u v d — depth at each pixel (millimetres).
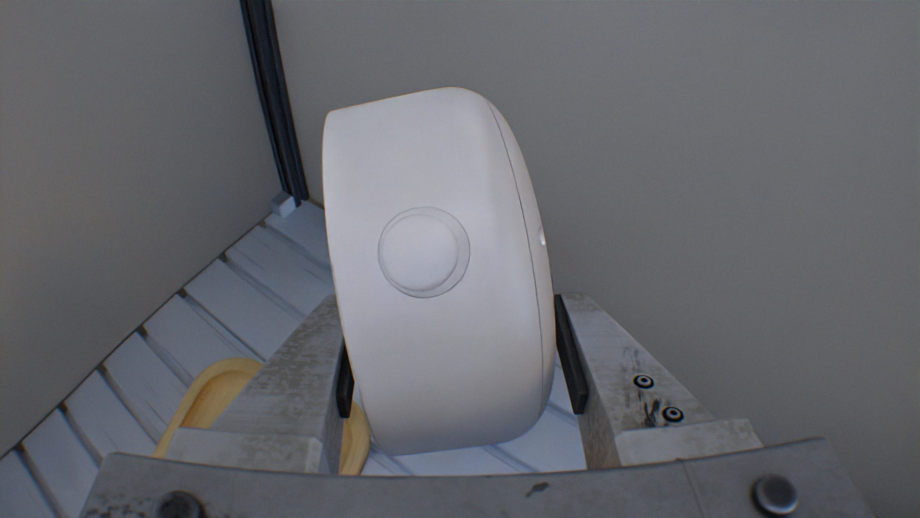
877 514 342
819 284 268
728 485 58
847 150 214
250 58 433
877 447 304
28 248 318
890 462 304
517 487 59
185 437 78
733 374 356
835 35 187
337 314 119
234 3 387
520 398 107
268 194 538
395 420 106
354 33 369
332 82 420
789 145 234
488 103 119
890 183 208
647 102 272
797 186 244
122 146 361
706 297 330
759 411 361
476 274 97
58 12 265
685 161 280
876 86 187
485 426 111
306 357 104
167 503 51
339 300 97
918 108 180
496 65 316
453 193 100
